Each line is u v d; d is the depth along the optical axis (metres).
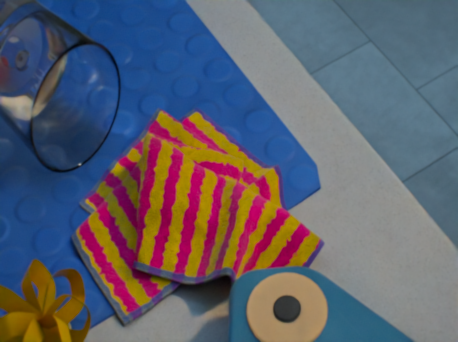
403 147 2.273
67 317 0.799
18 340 0.789
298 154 0.898
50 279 0.787
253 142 0.907
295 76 0.954
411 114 2.327
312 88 0.944
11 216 0.872
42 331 0.783
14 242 0.856
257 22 0.997
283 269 0.789
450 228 2.143
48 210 0.874
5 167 0.903
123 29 0.995
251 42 0.981
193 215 0.827
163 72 0.960
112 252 0.841
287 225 0.827
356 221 0.857
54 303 0.781
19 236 0.860
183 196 0.830
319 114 0.926
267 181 0.854
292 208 0.868
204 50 0.974
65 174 0.896
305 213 0.864
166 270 0.822
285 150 0.901
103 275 0.831
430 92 2.362
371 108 2.342
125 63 0.969
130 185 0.866
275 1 2.555
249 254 0.818
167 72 0.960
